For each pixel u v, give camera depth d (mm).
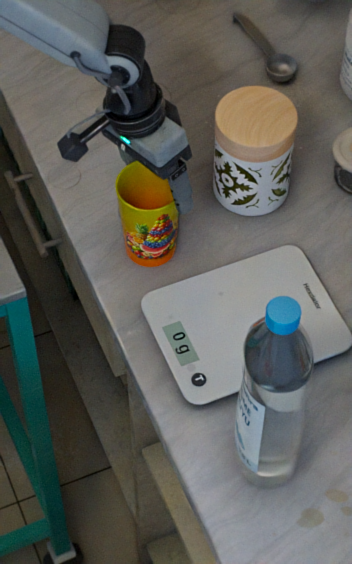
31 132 1721
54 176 1676
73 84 1772
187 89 1767
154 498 2051
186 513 1830
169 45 1816
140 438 1863
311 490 1414
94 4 1322
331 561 1366
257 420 1303
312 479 1422
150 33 1830
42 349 2531
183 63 1796
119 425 2318
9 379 2491
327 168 1684
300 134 1718
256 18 1848
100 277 1582
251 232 1622
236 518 1395
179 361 1490
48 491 1975
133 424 1824
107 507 2333
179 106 1748
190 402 1463
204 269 1589
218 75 1782
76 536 2301
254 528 1388
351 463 1433
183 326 1518
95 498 2344
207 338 1508
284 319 1188
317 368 1505
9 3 1251
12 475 2371
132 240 1551
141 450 1896
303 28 1836
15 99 1756
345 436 1453
